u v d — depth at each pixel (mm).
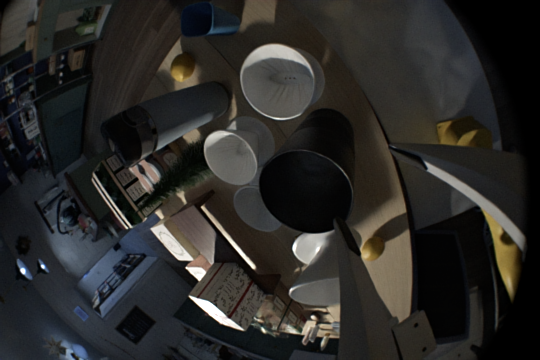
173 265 3991
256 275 588
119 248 6776
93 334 2536
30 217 2350
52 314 1923
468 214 585
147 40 1151
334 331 755
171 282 4096
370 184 324
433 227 843
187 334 3627
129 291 3464
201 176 442
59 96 1465
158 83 440
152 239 3696
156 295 3771
